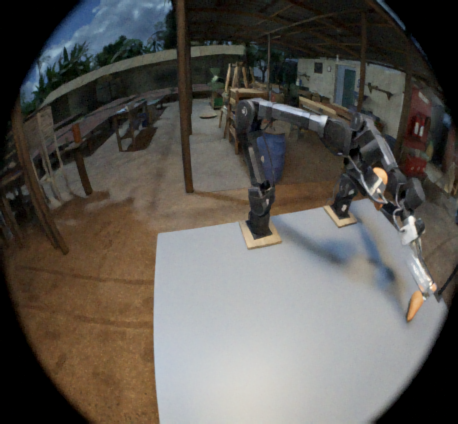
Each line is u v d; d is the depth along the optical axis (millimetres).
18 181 1568
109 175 2879
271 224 783
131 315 1186
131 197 2352
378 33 1905
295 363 390
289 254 680
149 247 1719
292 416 277
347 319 462
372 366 321
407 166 2490
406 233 371
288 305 528
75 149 2020
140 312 1217
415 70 2214
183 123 1945
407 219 395
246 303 540
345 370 342
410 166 2418
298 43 5590
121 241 1756
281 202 2260
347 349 389
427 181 3092
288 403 307
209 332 469
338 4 1683
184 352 420
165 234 757
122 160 3332
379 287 523
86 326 1022
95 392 653
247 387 351
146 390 786
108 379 767
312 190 2471
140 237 1812
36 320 850
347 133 365
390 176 456
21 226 1767
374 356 343
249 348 434
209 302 542
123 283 1392
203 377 370
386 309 450
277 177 2528
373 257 632
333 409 264
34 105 14223
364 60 1743
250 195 655
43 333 799
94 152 3940
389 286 515
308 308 513
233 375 377
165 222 1991
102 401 622
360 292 525
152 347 1027
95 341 954
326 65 5655
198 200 2289
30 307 910
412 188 366
